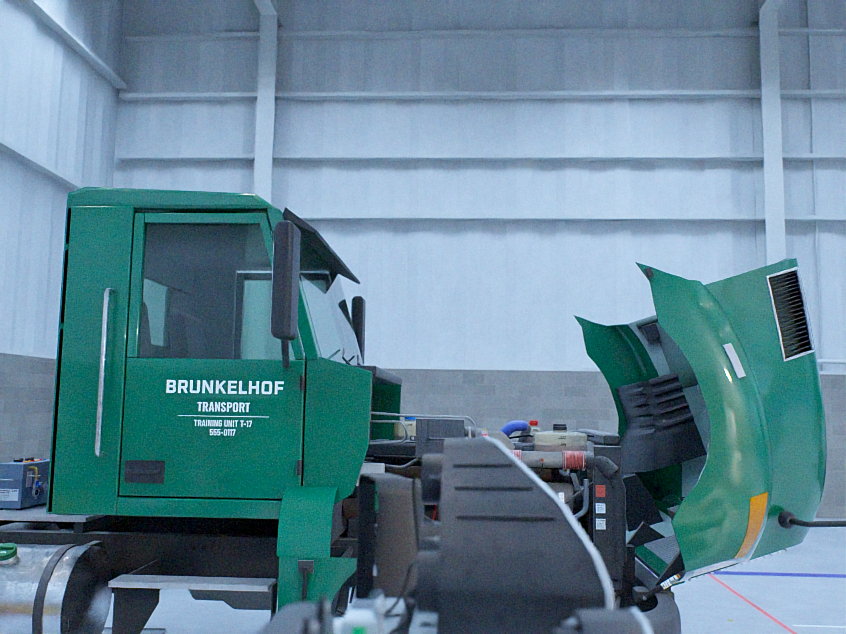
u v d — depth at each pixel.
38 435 12.472
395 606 1.483
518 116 15.042
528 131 15.001
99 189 4.539
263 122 14.785
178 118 15.402
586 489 4.710
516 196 14.875
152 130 15.391
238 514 4.295
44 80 12.813
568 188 14.843
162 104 15.473
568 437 5.388
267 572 4.861
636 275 14.625
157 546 4.912
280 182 15.135
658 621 4.062
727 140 14.791
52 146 13.010
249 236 5.210
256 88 15.412
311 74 15.387
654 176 14.831
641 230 14.733
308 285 14.934
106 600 4.657
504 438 4.910
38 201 12.646
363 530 1.942
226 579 4.285
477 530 1.315
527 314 14.623
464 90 15.169
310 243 5.198
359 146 15.181
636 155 14.658
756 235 14.580
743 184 14.731
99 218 4.517
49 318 13.055
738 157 14.574
